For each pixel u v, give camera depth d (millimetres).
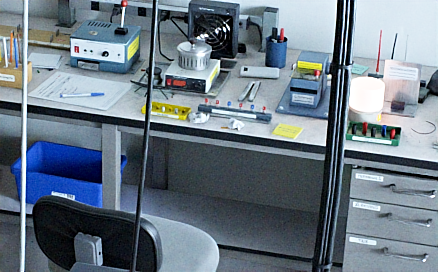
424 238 4027
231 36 4421
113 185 4227
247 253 4549
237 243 4556
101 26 4428
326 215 1416
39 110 4108
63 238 3366
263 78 4370
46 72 4344
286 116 4102
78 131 5003
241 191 4945
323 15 4548
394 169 3968
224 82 4305
